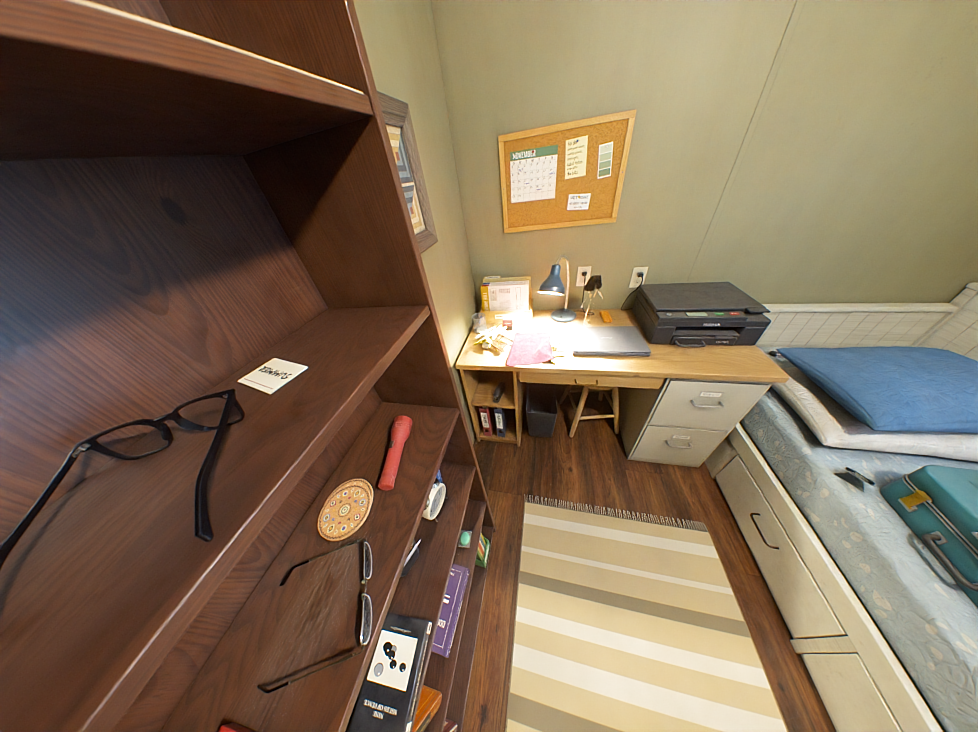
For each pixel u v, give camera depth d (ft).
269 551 1.328
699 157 3.210
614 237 4.038
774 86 2.684
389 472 1.586
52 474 0.691
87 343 0.747
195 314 1.004
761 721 2.424
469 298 4.889
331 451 1.726
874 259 3.447
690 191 3.455
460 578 2.675
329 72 0.876
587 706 2.675
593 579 3.526
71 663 0.405
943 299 3.536
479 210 4.212
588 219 3.931
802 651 2.671
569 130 3.303
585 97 3.087
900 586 2.010
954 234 3.071
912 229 3.148
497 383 5.160
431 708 1.891
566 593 3.449
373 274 1.403
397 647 1.628
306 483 1.542
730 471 3.930
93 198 0.740
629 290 4.534
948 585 1.882
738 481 3.757
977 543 1.798
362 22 1.830
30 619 0.464
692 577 3.386
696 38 2.598
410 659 1.577
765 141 2.977
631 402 4.769
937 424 2.309
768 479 3.258
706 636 2.946
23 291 0.636
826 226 3.349
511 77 3.110
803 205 3.269
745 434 3.751
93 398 0.763
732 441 3.930
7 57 0.299
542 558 3.803
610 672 2.842
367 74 0.869
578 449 5.176
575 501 4.397
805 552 2.729
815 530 2.735
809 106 2.714
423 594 1.907
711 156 3.178
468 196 4.109
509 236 4.382
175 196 0.923
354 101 0.835
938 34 2.201
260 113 0.699
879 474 2.582
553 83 3.067
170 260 0.923
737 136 3.007
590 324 4.454
